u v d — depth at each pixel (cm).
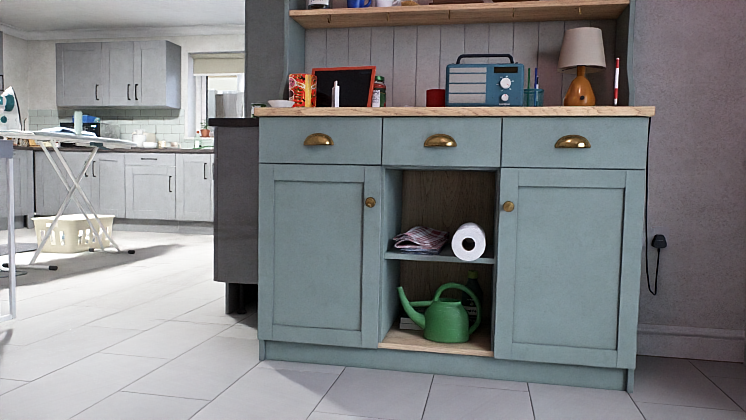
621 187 170.1
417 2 219.8
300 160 189.2
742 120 203.5
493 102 181.5
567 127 172.1
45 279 337.7
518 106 180.6
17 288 310.4
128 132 671.3
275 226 193.1
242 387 173.1
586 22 208.3
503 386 178.7
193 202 597.9
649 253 212.3
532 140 174.3
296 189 190.9
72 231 443.6
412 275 226.4
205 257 440.4
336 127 186.1
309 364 195.5
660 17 206.7
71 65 646.8
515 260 178.2
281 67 326.2
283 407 158.9
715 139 205.6
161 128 662.7
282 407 158.9
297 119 188.5
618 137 169.4
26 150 621.5
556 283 176.2
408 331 204.2
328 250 190.0
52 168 627.4
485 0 214.8
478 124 177.2
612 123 169.5
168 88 629.2
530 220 176.6
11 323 239.6
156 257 435.0
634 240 170.3
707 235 208.0
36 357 196.7
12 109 352.6
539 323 178.0
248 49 329.4
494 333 182.1
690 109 206.6
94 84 642.6
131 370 185.9
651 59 208.1
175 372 184.9
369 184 185.1
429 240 195.9
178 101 650.3
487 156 177.2
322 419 151.5
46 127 692.5
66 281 332.9
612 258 172.6
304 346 196.5
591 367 178.2
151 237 568.6
